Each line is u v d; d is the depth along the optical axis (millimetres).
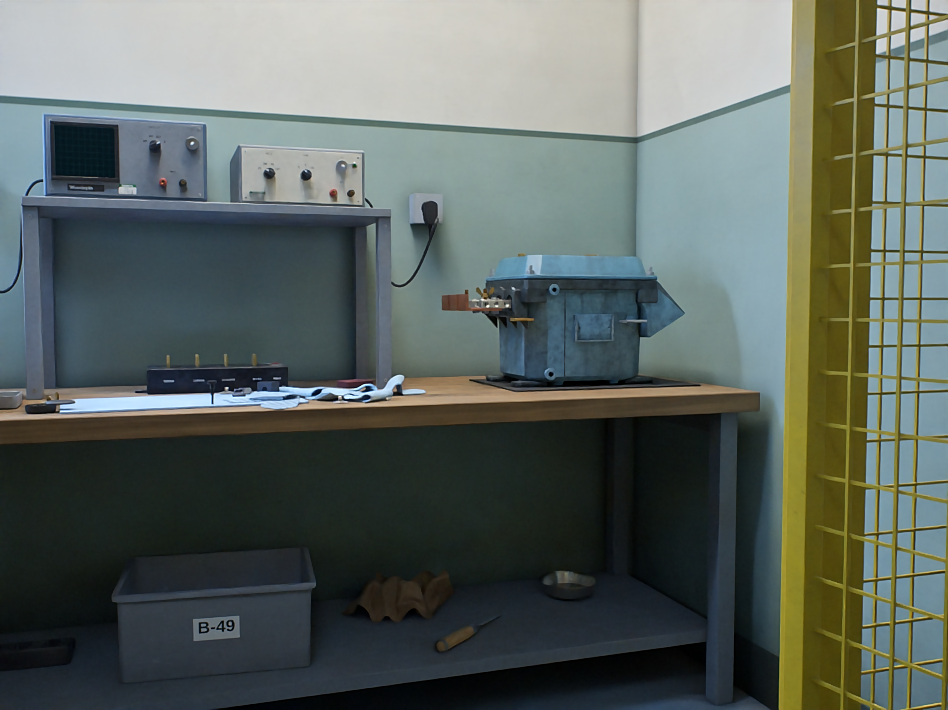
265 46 2245
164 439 2216
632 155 2583
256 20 2235
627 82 2566
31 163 2092
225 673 1854
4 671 1873
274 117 2261
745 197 2114
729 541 2065
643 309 2137
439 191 2406
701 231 2287
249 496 2288
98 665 1904
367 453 2380
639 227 2580
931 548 1620
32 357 1845
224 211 1946
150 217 2070
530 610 2246
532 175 2489
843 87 901
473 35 2415
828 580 868
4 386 2097
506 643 2028
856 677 959
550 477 2552
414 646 2010
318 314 2321
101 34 2125
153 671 1821
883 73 1708
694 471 2336
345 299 2341
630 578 2508
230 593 1836
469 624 2148
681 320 2381
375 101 2340
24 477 2121
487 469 2490
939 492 1601
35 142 2092
